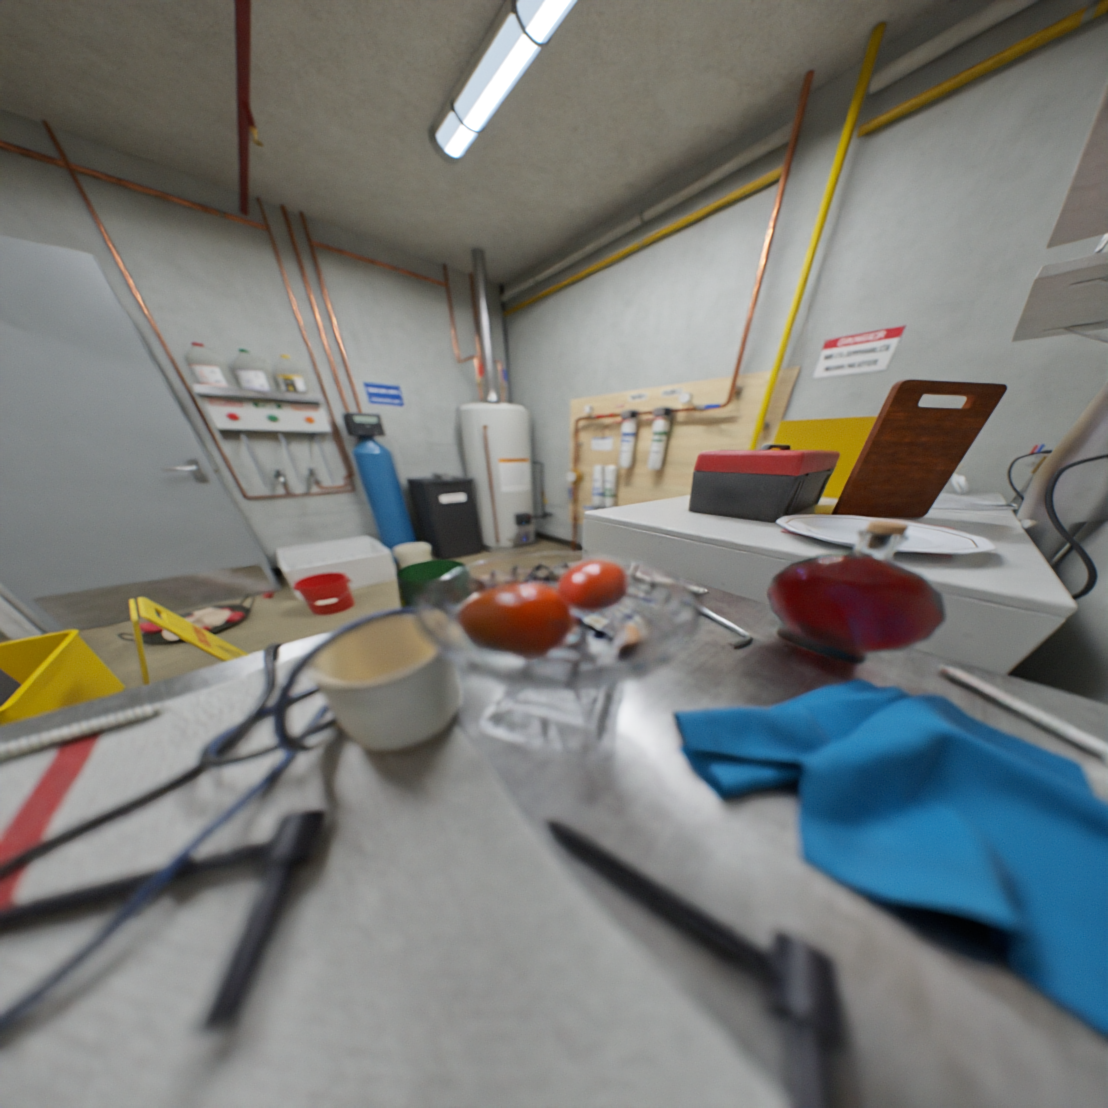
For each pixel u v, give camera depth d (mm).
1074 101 867
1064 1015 121
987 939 139
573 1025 117
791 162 1212
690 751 224
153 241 1546
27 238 1362
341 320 2064
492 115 1255
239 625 1751
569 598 211
